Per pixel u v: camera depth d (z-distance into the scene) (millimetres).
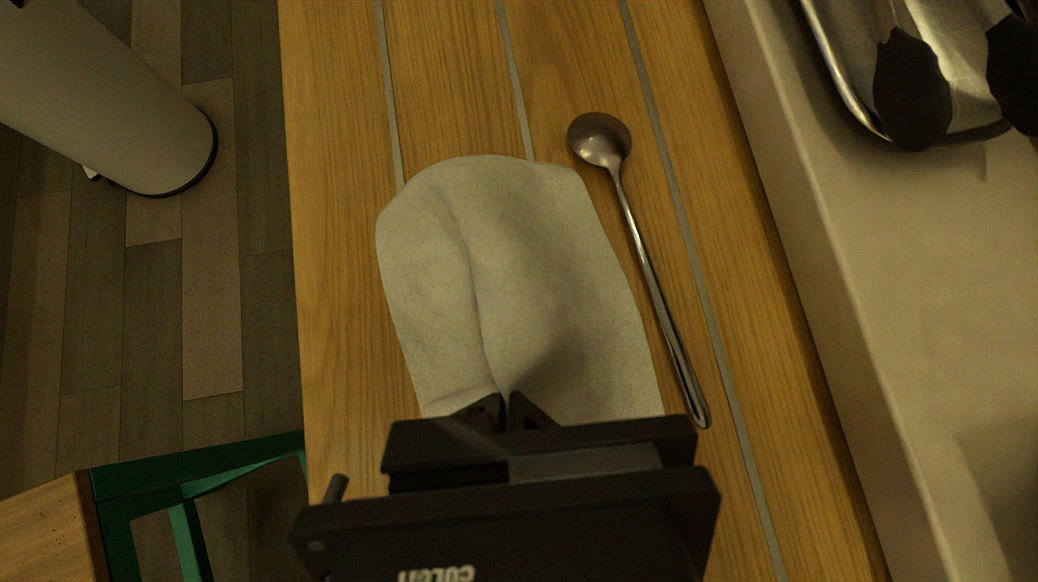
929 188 225
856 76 239
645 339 259
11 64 748
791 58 244
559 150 289
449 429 125
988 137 210
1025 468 195
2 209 1167
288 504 991
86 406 1048
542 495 103
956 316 211
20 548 407
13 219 1160
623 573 90
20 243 1144
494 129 294
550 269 225
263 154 1188
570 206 269
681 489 100
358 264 275
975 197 224
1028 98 203
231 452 647
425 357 259
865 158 230
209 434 1029
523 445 117
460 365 256
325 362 261
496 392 183
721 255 271
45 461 1022
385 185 286
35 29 751
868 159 230
